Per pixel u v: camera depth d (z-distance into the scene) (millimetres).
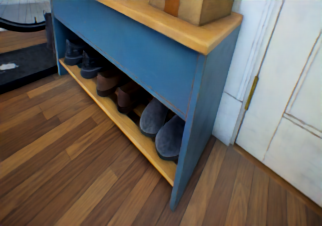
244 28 609
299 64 549
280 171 654
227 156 708
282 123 615
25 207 479
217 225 513
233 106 691
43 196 503
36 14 1405
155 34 420
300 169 610
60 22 866
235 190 603
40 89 843
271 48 588
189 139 417
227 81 690
